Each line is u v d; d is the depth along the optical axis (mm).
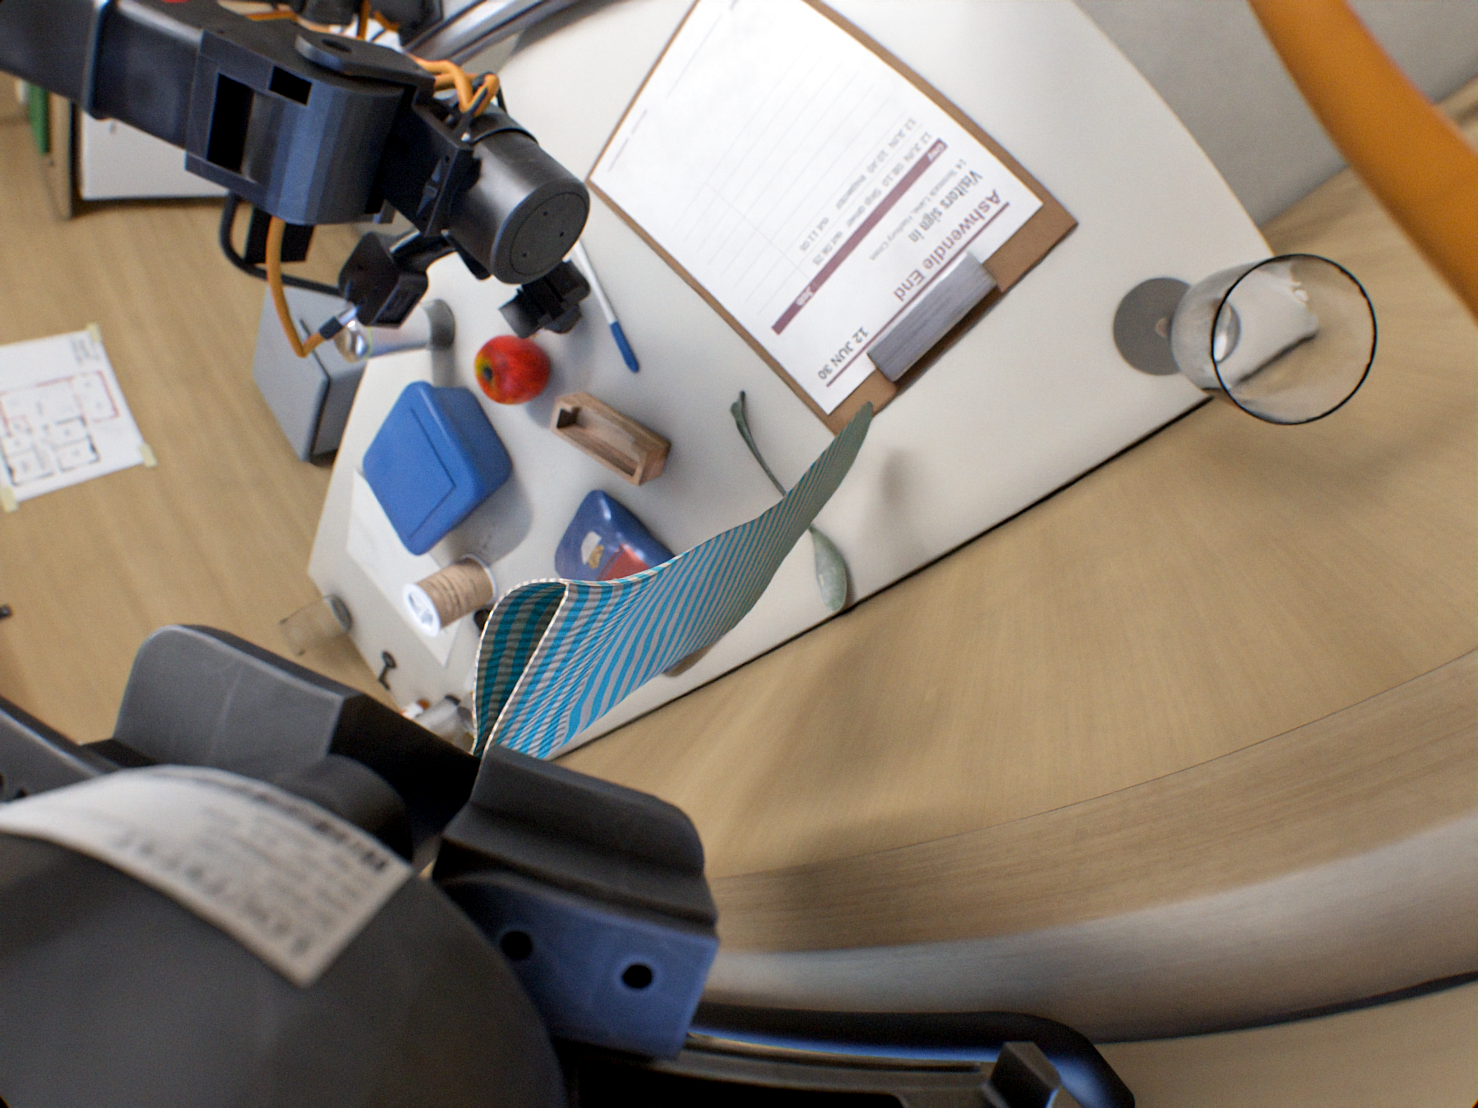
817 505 336
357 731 62
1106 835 104
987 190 313
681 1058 51
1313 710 105
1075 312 323
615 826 60
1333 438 178
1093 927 90
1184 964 83
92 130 804
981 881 118
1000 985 107
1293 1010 75
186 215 1179
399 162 206
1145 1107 75
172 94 137
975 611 309
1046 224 307
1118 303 309
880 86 313
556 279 334
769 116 351
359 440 755
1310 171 617
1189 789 98
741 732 399
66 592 721
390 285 281
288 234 772
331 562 967
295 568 1076
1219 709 129
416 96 188
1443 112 412
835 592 476
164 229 1116
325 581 1019
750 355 439
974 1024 87
